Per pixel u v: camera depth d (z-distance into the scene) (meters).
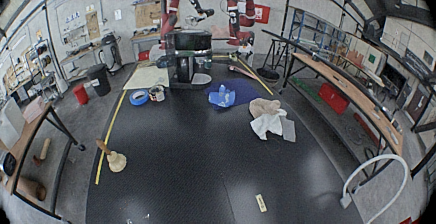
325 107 1.814
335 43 5.136
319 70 1.630
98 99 2.294
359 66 2.874
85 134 1.577
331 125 1.524
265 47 4.629
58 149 0.942
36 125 0.524
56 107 1.949
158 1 2.868
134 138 0.527
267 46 4.618
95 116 1.912
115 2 2.436
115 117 0.611
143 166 0.434
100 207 0.271
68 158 1.166
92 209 0.252
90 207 0.254
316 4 3.635
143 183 0.384
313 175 0.412
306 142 0.544
